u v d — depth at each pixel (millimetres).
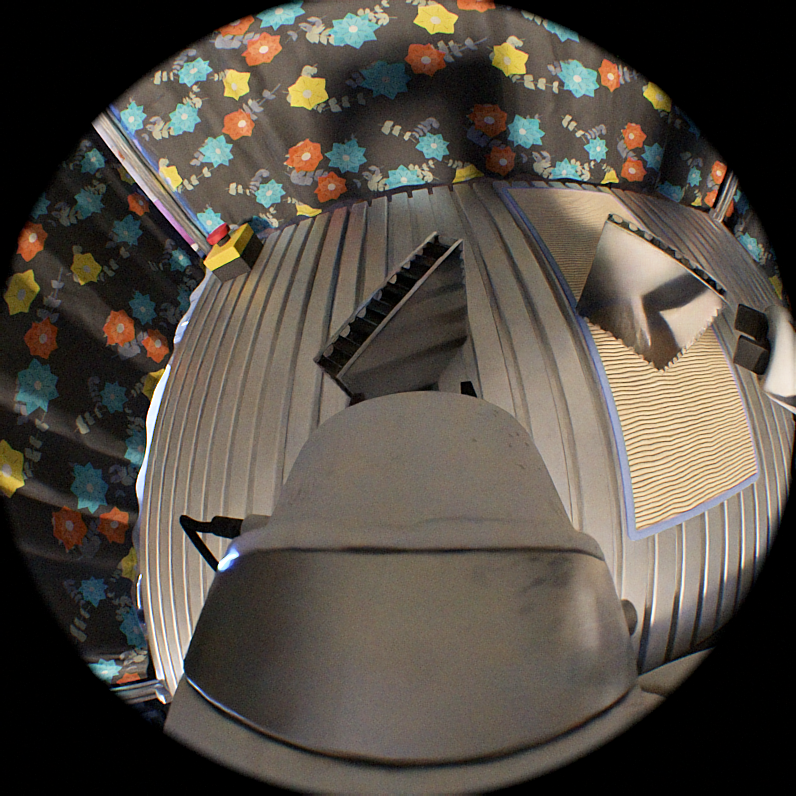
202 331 341
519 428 66
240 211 365
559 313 205
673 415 141
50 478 120
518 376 197
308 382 239
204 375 289
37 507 95
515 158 290
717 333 145
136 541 1168
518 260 239
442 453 51
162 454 261
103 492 194
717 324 149
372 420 64
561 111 186
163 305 334
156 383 320
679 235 202
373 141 282
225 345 299
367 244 306
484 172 321
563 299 211
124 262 240
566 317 213
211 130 204
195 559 195
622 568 119
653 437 142
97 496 182
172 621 169
